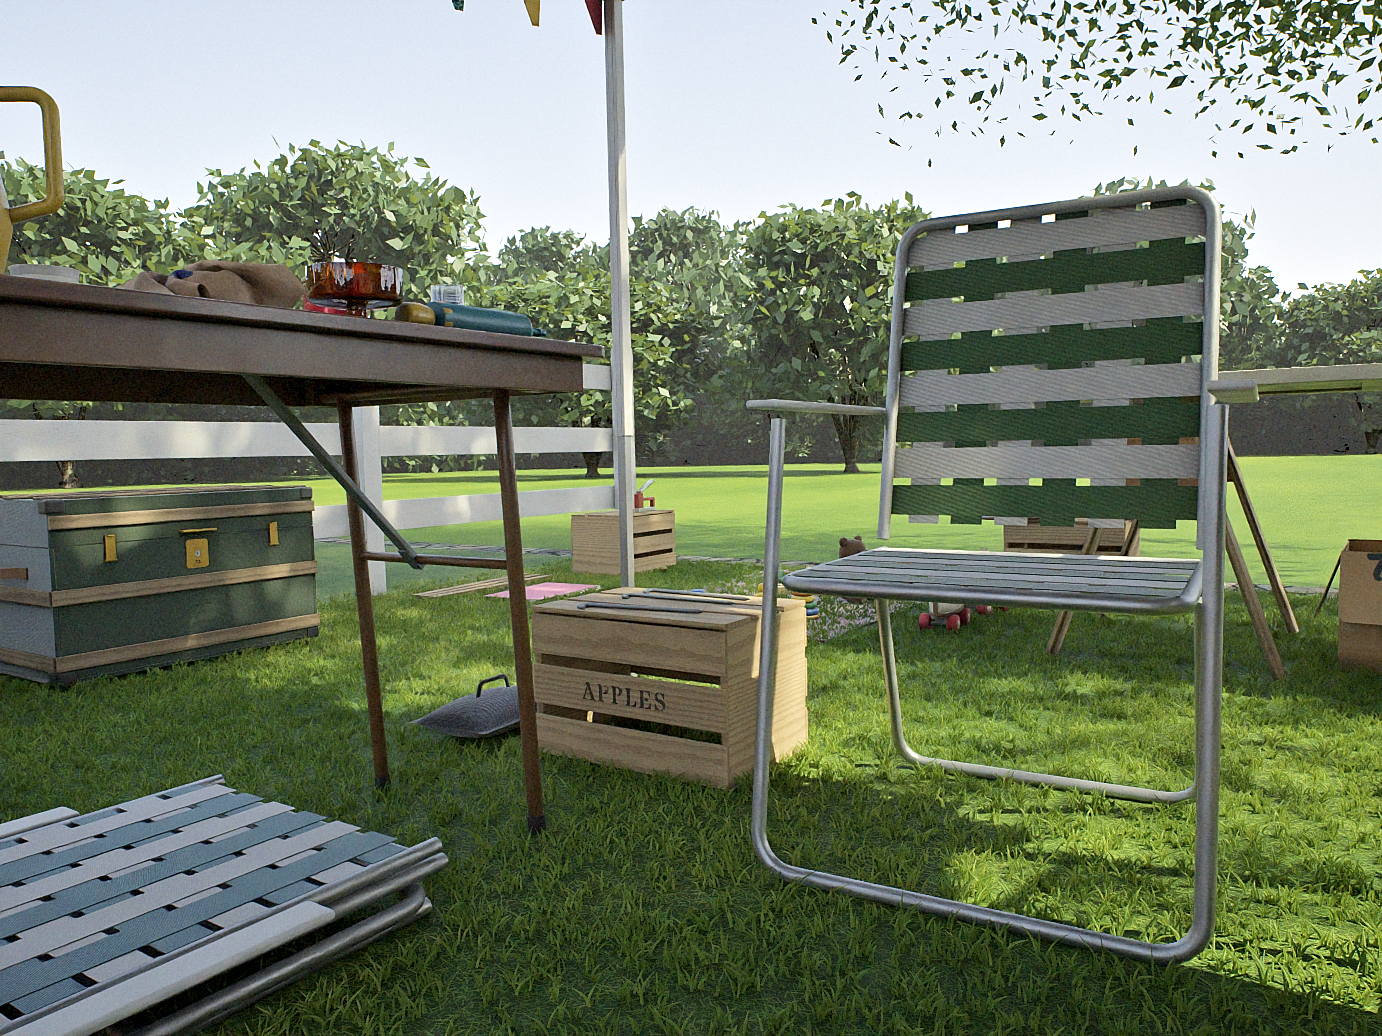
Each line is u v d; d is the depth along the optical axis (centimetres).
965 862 138.9
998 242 169.7
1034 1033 95.5
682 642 173.1
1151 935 115.4
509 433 145.7
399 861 122.5
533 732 151.2
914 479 171.3
